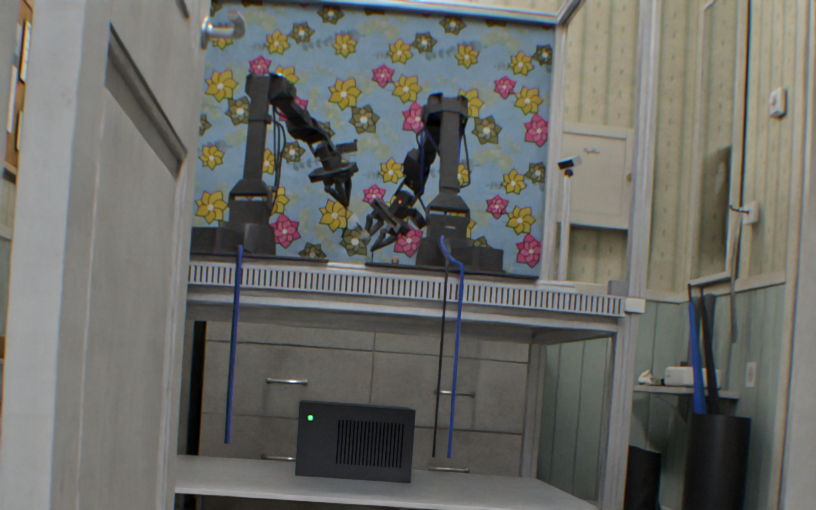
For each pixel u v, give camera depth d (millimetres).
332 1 3487
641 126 2526
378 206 3122
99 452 1210
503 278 2559
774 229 3564
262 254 2495
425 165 2949
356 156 3586
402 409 3135
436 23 3551
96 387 1167
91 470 1172
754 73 3757
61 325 949
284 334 4073
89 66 953
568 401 4577
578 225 4448
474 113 3591
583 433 4595
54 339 942
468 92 3582
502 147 3608
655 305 4552
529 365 3640
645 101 2520
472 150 3604
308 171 3583
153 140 1427
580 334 2949
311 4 3523
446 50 3563
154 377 1579
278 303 2536
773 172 3579
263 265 2527
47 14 911
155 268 1506
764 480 3561
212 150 3559
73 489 1049
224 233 2501
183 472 3004
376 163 3592
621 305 2539
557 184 3592
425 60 3563
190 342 4131
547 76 3590
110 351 1230
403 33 3549
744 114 3855
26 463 952
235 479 2911
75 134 930
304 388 4097
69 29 913
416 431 4134
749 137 3804
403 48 3555
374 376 4105
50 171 926
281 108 2795
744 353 3793
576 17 4411
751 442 3692
